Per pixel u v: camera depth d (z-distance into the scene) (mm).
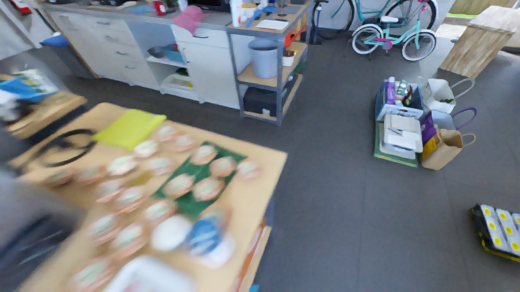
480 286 1097
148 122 733
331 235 1295
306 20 3574
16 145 647
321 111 2144
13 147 642
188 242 331
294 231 1318
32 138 772
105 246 455
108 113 785
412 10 3032
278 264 1193
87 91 2531
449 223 1327
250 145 652
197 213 499
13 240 371
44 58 3227
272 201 813
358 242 1263
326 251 1233
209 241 332
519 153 1700
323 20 3567
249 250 939
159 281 405
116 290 392
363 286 1111
